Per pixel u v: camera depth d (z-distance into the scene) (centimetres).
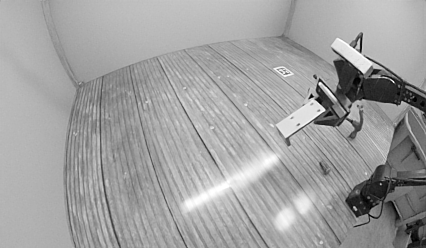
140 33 73.4
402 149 75.8
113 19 58.5
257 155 49.4
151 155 47.7
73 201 34.0
